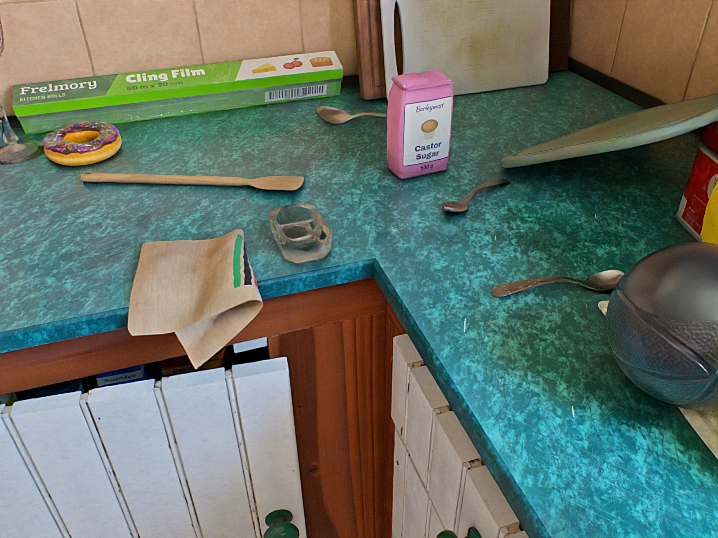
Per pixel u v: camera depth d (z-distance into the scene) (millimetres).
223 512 778
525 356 536
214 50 1024
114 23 956
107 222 734
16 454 643
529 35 1070
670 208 742
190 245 679
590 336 556
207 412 672
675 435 464
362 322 757
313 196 780
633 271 463
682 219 709
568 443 459
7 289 627
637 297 442
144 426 663
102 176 811
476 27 1036
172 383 648
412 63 1024
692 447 454
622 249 671
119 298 612
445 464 587
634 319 439
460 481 559
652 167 832
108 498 714
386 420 860
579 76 1146
